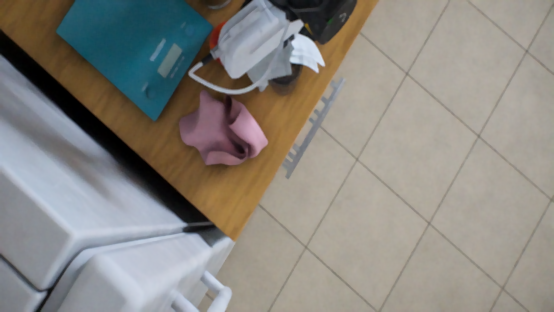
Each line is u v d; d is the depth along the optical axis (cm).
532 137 186.3
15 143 49.5
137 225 60.8
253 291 182.0
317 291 182.0
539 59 188.4
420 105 187.1
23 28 96.9
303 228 183.7
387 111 186.9
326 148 185.8
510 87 187.6
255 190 94.7
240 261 182.7
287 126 95.6
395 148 185.9
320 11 57.2
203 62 66.5
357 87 187.5
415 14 189.6
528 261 182.9
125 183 81.1
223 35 65.1
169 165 95.0
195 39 94.5
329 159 185.5
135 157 129.7
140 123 95.6
